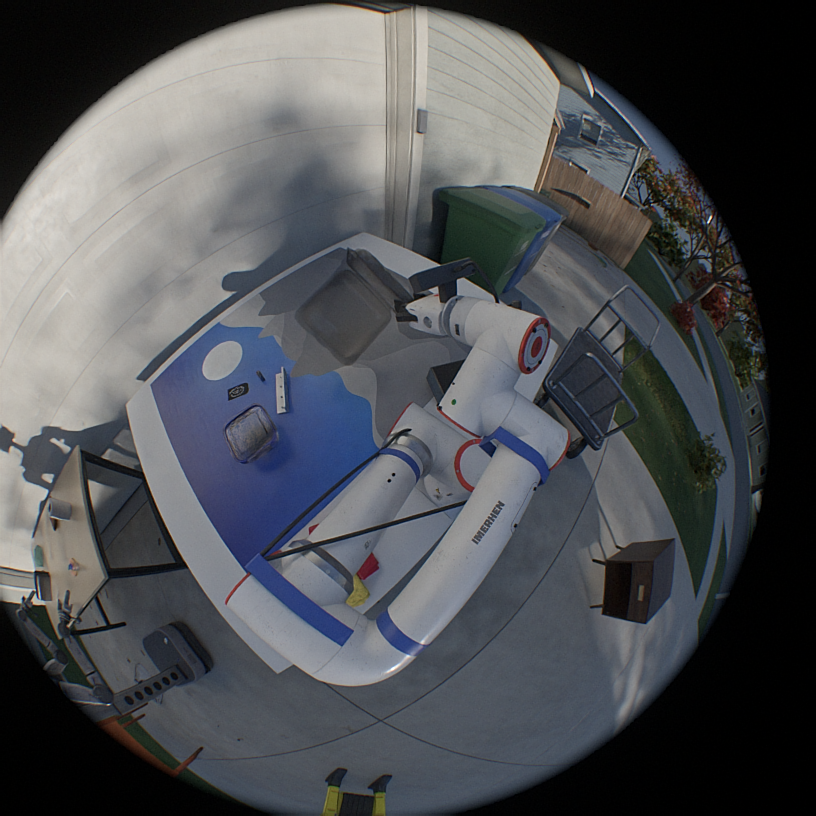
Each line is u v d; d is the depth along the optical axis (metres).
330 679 0.162
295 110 0.463
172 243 0.658
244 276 1.073
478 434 0.296
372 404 0.747
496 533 0.221
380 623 0.217
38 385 0.393
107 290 0.543
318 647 0.180
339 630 0.199
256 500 0.634
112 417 0.901
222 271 0.959
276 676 0.846
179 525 0.594
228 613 0.486
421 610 0.204
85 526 0.507
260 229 0.927
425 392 0.759
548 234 1.449
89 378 0.673
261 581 0.215
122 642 0.701
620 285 2.553
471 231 1.256
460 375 0.302
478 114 0.675
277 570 0.240
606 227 2.600
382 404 0.746
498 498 0.237
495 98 0.516
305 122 0.547
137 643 0.754
